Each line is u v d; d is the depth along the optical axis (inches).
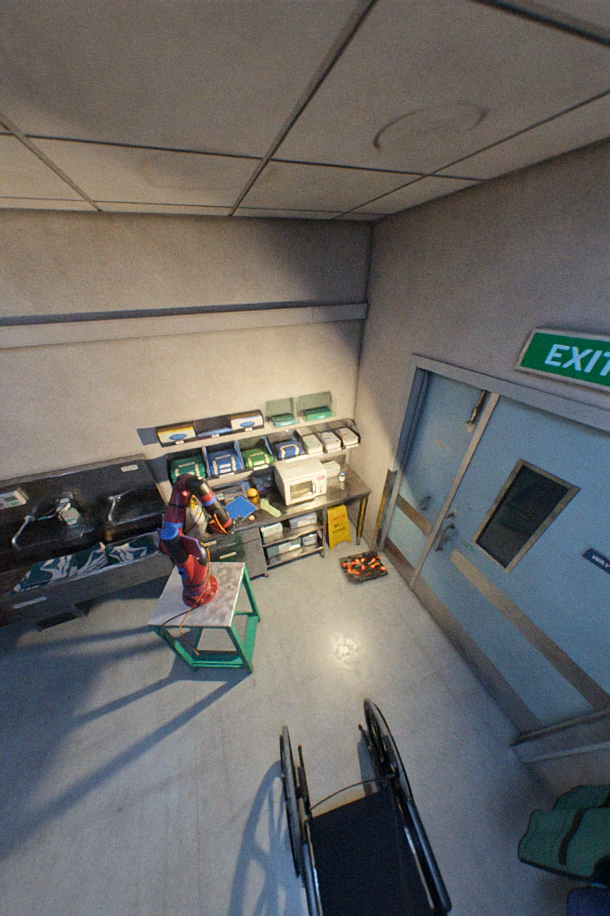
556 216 34.06
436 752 62.85
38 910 48.27
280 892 48.99
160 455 79.23
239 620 80.32
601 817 33.41
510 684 64.18
